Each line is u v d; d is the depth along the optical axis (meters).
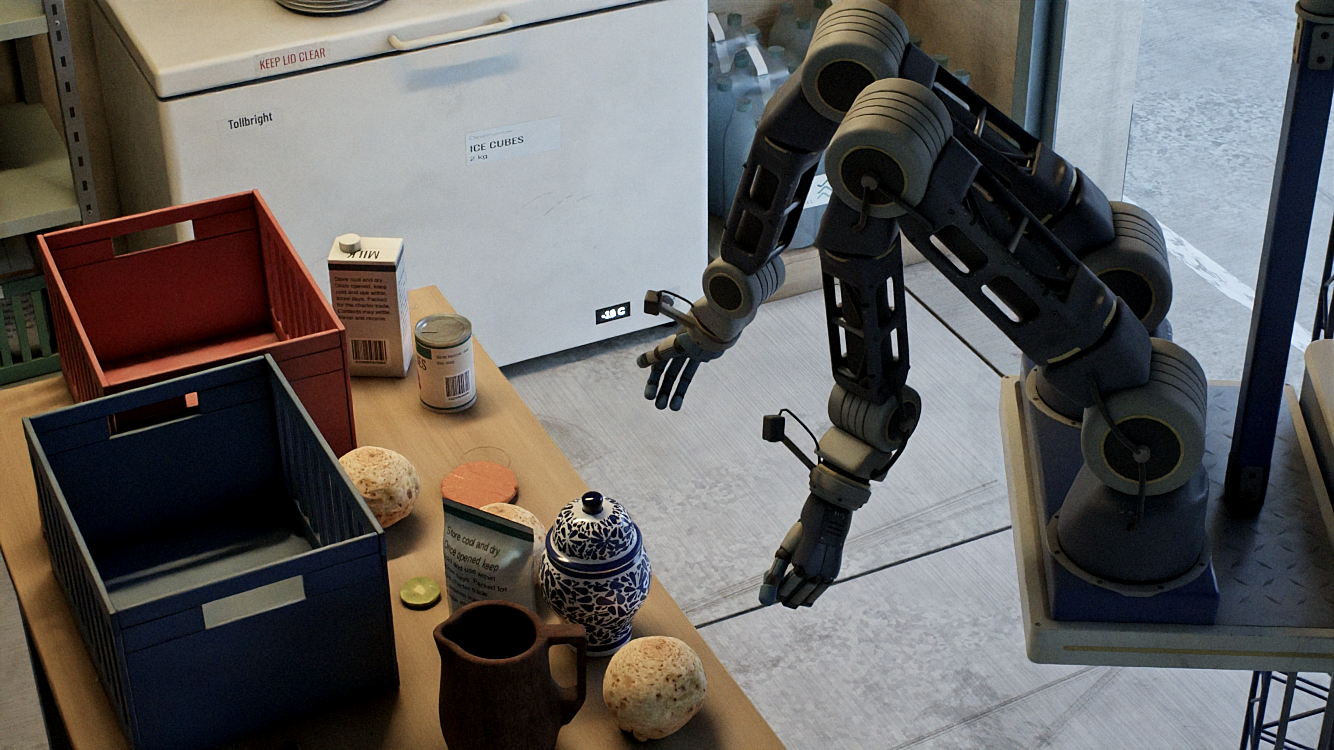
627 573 2.459
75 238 2.925
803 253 4.802
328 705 2.446
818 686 3.777
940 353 4.652
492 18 4.122
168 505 2.694
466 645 2.344
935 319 4.765
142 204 4.348
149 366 3.030
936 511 4.190
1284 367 2.207
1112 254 2.260
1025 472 2.358
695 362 2.609
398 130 4.155
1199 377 2.103
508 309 4.472
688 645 2.543
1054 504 2.243
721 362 4.629
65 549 2.509
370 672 2.451
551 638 2.295
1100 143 4.919
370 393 2.985
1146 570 2.120
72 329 2.763
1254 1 6.152
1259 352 2.199
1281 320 2.178
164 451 2.654
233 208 3.002
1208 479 2.138
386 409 2.952
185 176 4.007
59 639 2.560
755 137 2.311
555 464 2.844
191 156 3.993
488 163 4.279
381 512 2.670
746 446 4.373
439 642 2.278
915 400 2.223
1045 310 2.024
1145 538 2.100
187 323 3.061
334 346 2.712
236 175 4.052
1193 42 5.931
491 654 2.374
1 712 3.737
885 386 2.182
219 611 2.588
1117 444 2.062
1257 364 2.207
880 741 3.661
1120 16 4.761
